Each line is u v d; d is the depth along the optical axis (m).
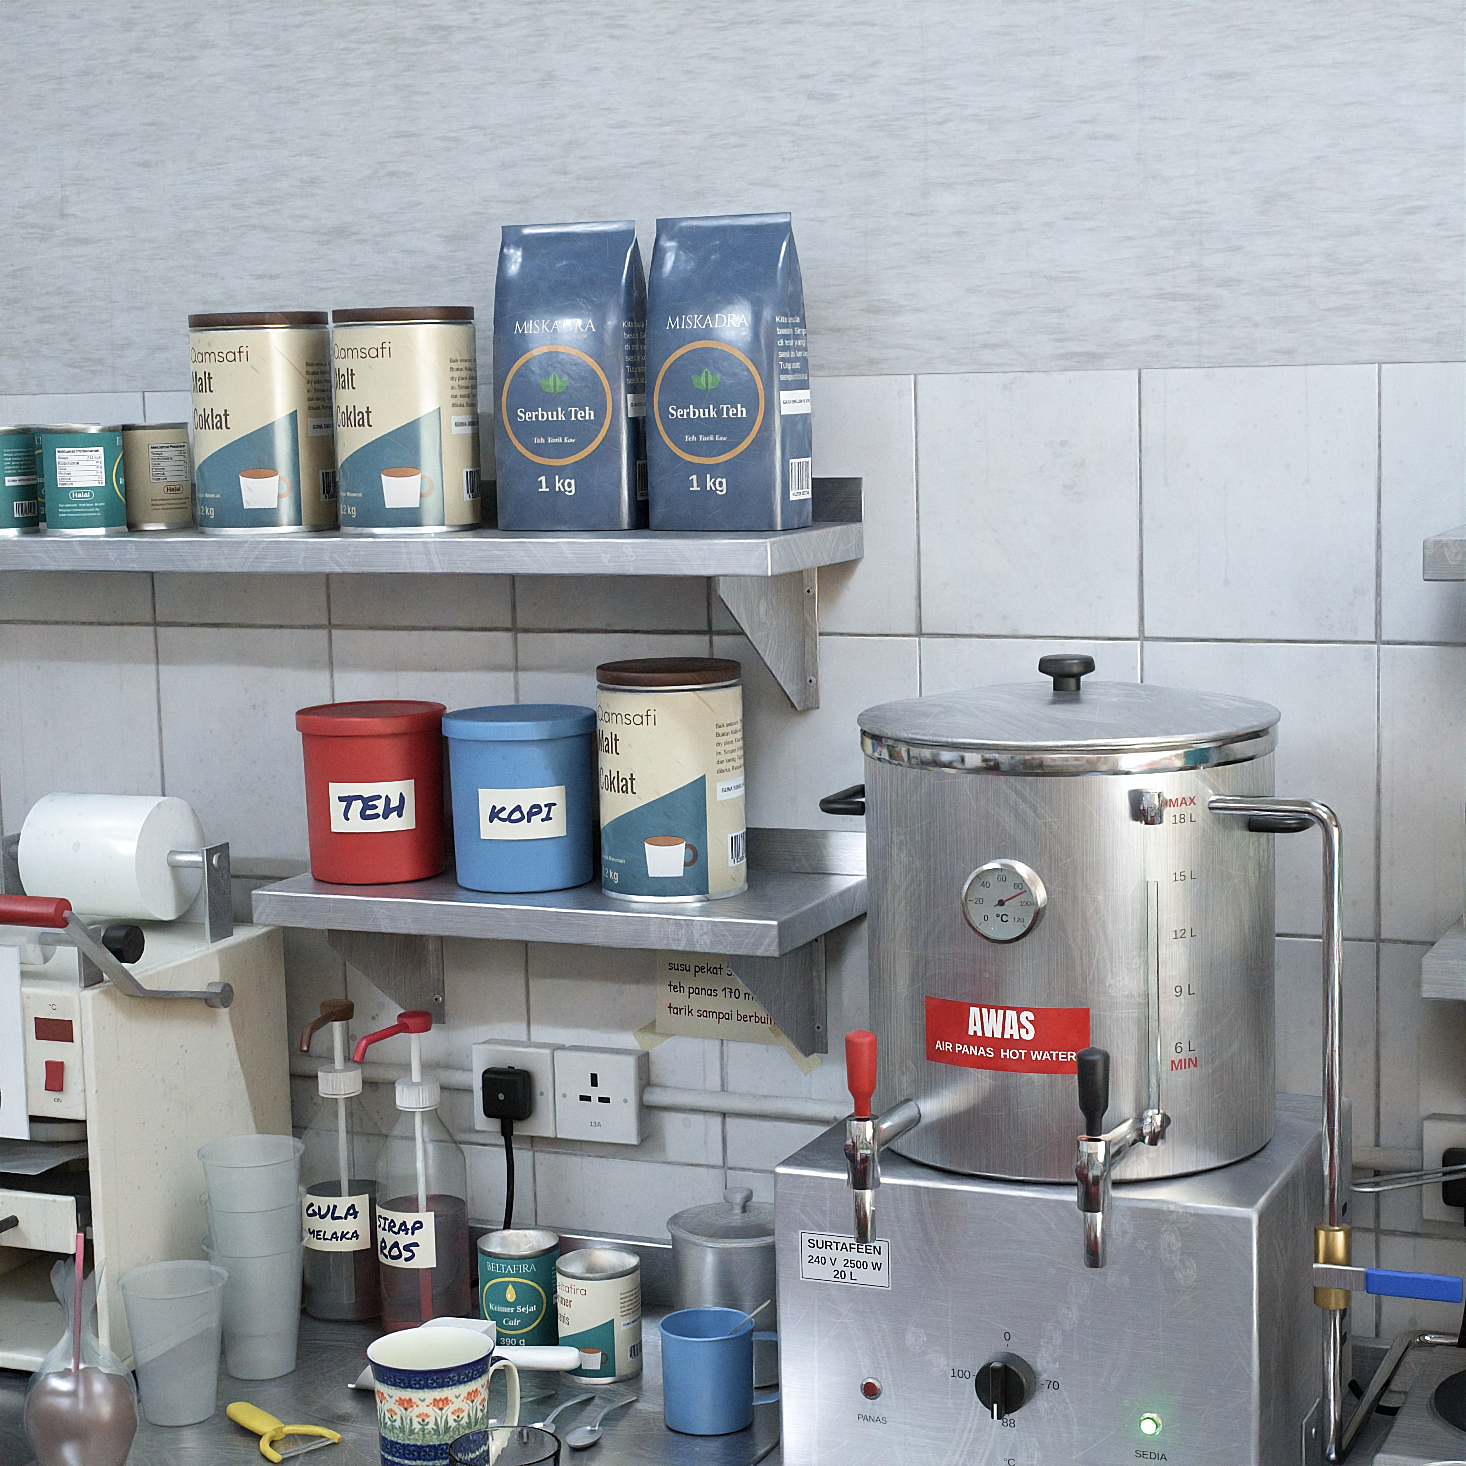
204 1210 2.659
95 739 2.939
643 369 2.551
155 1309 2.592
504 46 2.656
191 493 2.787
